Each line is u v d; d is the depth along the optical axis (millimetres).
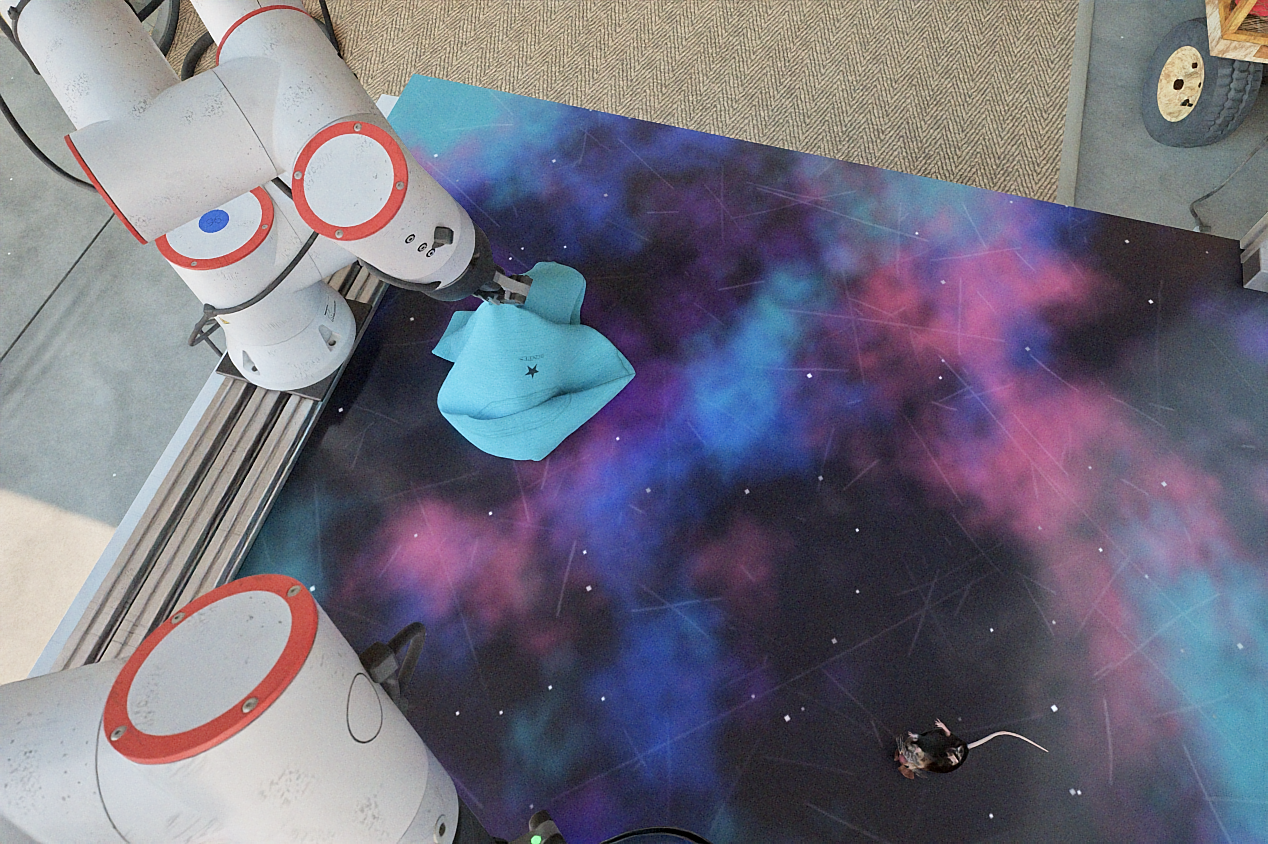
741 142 1195
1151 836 781
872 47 2402
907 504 937
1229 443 964
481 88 1256
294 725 289
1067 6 2467
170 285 2066
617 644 872
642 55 2406
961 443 970
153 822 297
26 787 300
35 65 572
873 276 1082
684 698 846
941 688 845
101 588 879
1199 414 982
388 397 1013
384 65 2407
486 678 858
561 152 1193
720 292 1075
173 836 301
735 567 907
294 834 306
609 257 1105
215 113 544
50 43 549
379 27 2483
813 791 804
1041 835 783
